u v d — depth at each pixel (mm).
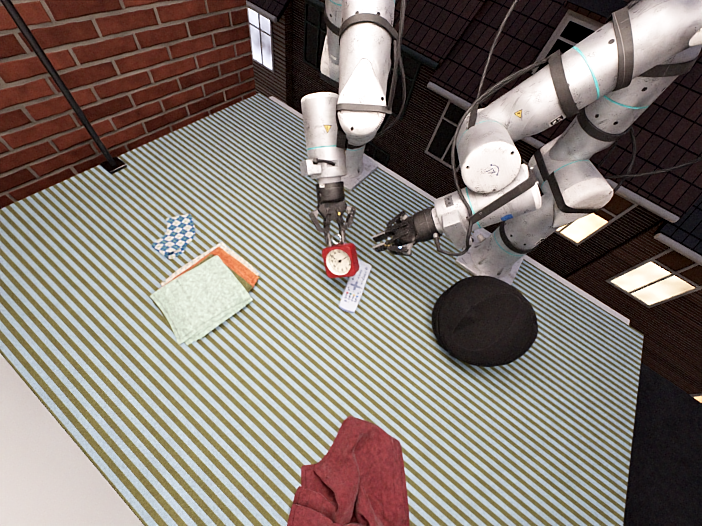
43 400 655
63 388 672
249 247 947
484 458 736
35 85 956
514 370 872
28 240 841
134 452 633
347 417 721
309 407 733
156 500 599
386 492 664
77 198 939
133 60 1122
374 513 603
